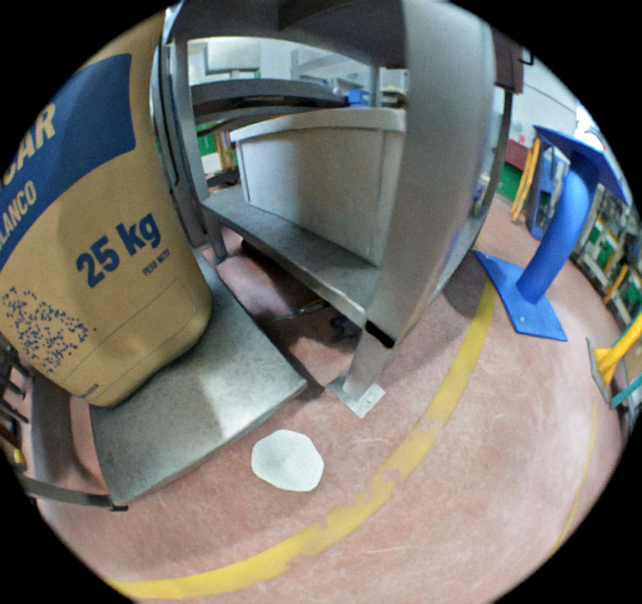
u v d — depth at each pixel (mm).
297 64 688
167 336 241
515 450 204
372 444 282
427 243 95
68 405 238
